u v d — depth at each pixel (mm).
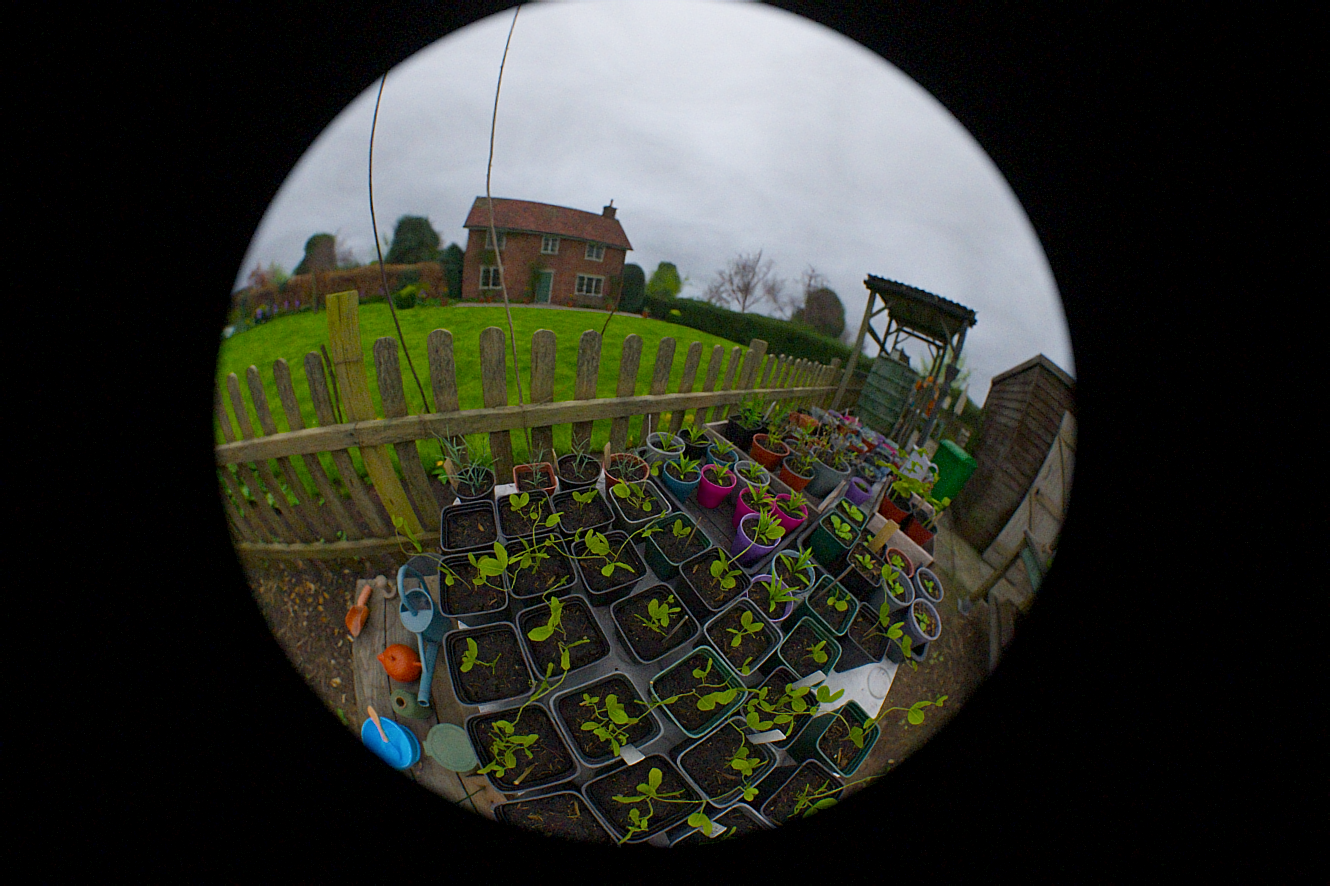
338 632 278
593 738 110
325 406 359
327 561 430
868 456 730
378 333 3916
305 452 315
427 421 556
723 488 488
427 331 4483
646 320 13275
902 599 238
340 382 376
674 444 615
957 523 1418
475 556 250
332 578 437
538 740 95
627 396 972
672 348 979
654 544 340
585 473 470
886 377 1932
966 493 1535
